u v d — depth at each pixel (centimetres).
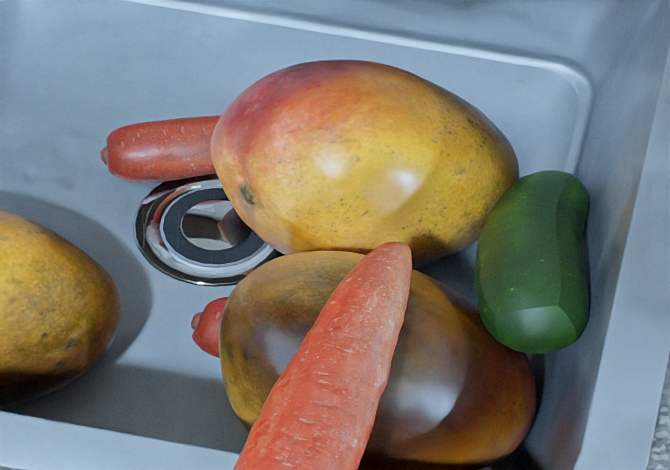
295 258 59.9
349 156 62.2
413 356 56.0
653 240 55.9
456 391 56.4
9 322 60.9
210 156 72.1
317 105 62.9
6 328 60.8
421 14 76.2
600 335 55.4
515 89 77.8
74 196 74.3
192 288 72.3
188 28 78.9
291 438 48.3
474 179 65.1
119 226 73.7
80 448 51.8
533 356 70.7
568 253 59.9
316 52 78.4
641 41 67.5
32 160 75.2
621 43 72.3
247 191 65.4
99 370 70.4
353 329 52.4
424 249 65.8
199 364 70.6
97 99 76.8
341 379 50.5
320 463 47.9
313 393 49.9
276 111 63.4
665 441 52.6
